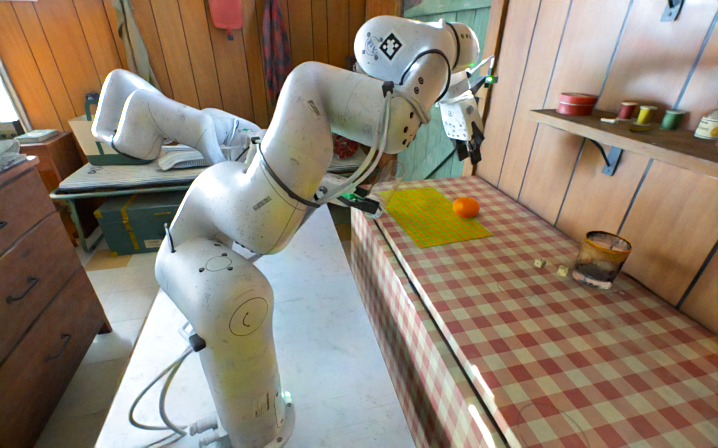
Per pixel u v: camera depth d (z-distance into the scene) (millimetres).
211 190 405
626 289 647
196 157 1976
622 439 405
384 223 867
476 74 1158
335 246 991
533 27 868
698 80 545
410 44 440
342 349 665
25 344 1000
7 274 963
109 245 1962
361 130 426
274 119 391
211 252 403
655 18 596
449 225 857
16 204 1022
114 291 1730
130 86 755
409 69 442
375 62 474
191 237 431
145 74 2076
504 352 515
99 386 1264
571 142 793
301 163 377
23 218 1044
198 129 718
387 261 768
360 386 595
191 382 599
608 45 683
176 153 1956
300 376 612
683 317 583
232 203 378
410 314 653
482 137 794
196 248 411
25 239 1043
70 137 2108
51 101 2115
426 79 417
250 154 688
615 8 662
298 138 373
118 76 745
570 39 766
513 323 567
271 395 468
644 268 660
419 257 735
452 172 1390
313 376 612
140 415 547
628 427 417
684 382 473
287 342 679
